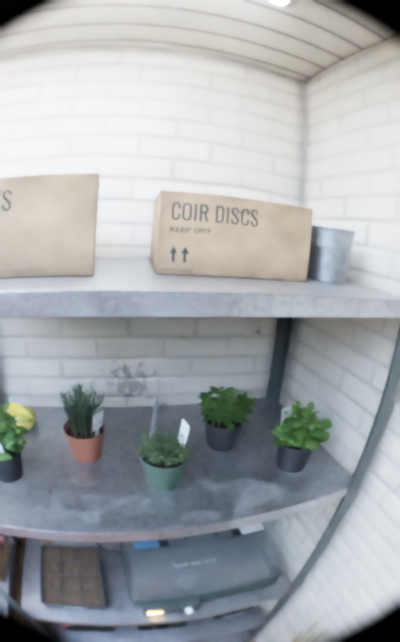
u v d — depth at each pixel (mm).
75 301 367
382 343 644
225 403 758
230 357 1021
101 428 721
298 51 626
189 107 779
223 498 605
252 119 831
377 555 523
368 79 542
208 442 783
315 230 612
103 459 698
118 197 811
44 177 412
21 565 832
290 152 886
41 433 754
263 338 1033
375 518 574
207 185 863
